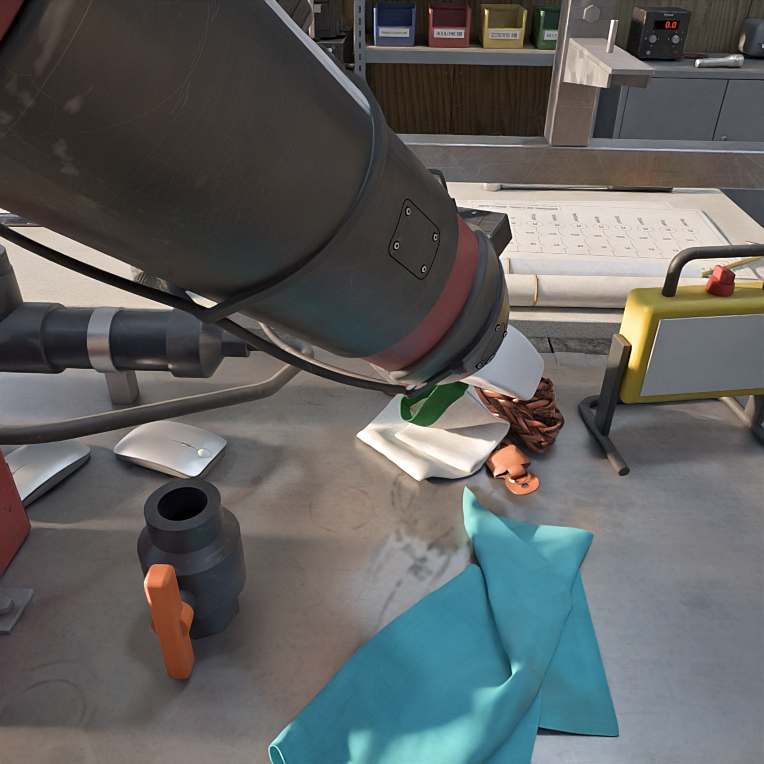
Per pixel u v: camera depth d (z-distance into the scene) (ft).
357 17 7.988
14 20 0.450
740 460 2.294
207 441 2.243
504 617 1.646
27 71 0.456
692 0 9.095
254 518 2.044
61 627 1.721
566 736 1.505
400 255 0.822
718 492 2.163
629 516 2.070
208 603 1.599
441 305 0.965
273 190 0.638
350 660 1.630
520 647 1.537
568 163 2.339
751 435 2.408
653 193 4.381
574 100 2.228
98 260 3.415
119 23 0.476
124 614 1.756
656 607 1.794
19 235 0.768
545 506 2.101
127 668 1.629
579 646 1.684
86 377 2.661
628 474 2.228
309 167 0.658
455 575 1.874
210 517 1.532
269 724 1.520
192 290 0.753
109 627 1.723
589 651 1.673
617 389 2.223
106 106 0.499
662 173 2.345
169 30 0.506
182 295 0.776
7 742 1.479
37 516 2.039
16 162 0.508
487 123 10.050
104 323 2.307
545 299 2.984
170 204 0.590
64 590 1.816
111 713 1.536
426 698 1.548
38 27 0.444
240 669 1.630
